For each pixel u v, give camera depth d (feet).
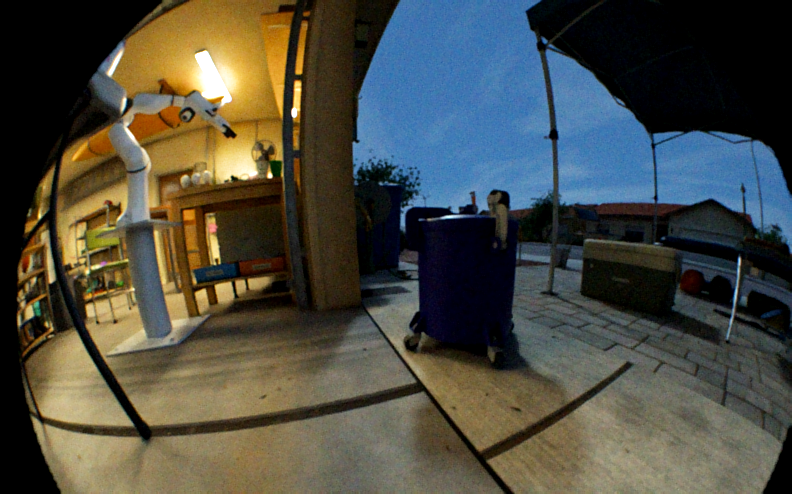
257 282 7.396
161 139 7.722
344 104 3.000
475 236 1.775
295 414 1.479
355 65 2.875
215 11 2.074
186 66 3.845
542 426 1.294
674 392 1.261
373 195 5.337
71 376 1.171
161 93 4.407
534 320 3.084
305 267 5.549
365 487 0.964
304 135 2.938
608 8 1.642
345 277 3.819
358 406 1.592
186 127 7.911
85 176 5.152
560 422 1.278
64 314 2.579
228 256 4.745
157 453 0.886
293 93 2.806
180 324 3.143
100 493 0.381
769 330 1.504
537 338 2.512
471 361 2.115
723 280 3.489
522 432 1.264
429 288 2.107
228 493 0.812
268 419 1.406
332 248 3.614
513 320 3.110
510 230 1.827
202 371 1.885
